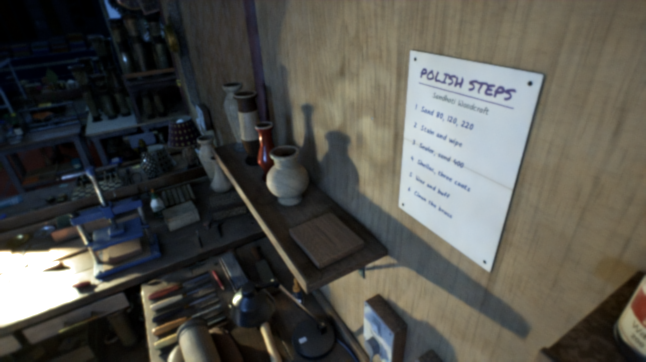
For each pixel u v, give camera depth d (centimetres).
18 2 839.5
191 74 253.0
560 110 36.1
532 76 37.5
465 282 56.8
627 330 25.9
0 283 139.5
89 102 334.9
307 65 84.5
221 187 179.2
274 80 107.2
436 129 52.4
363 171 75.5
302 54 85.2
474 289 55.3
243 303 87.5
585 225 37.2
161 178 204.0
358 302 99.0
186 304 126.9
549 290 43.3
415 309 72.9
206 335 103.1
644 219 32.2
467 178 49.8
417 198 61.3
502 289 50.2
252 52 113.1
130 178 213.4
